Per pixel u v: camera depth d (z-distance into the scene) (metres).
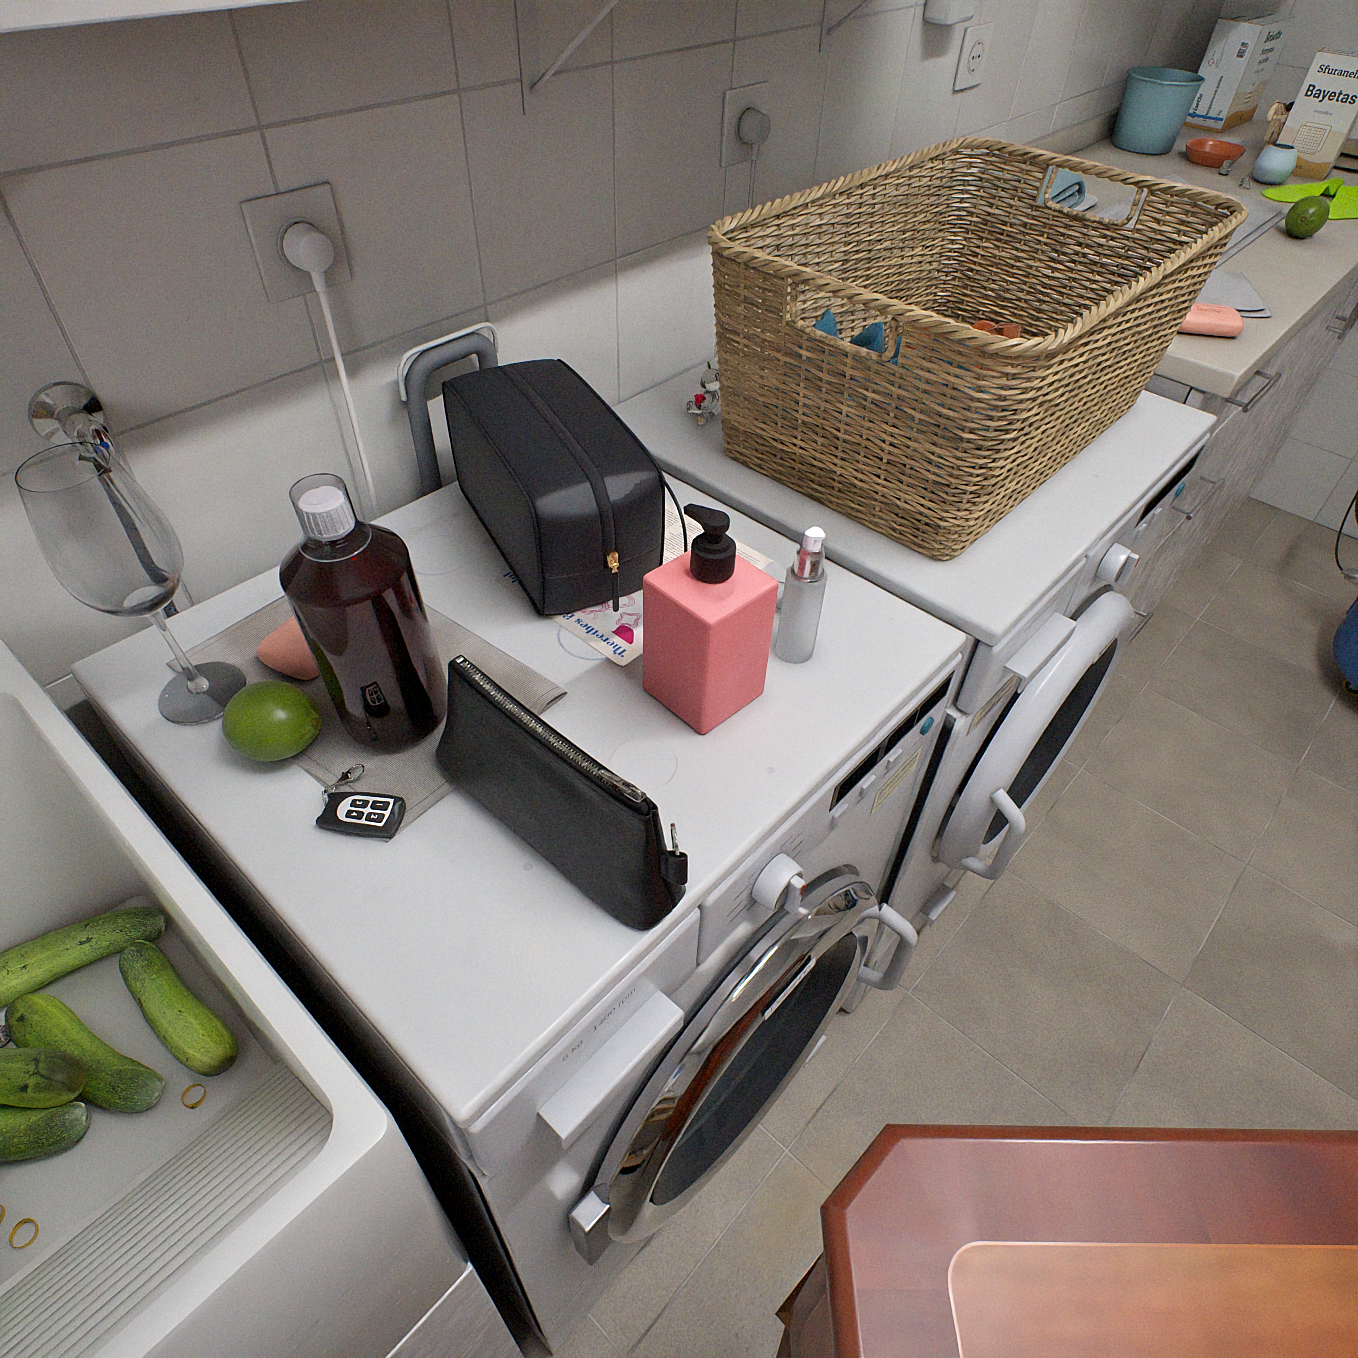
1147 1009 1.480
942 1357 0.524
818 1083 1.376
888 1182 0.589
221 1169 0.592
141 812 0.634
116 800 0.639
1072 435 1.002
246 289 0.779
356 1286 0.560
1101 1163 0.602
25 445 0.713
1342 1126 1.358
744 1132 1.073
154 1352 0.422
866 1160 0.602
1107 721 1.944
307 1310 0.524
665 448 1.062
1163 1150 0.610
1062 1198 0.586
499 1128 0.569
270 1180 0.501
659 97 1.009
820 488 0.976
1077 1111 1.360
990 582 0.902
